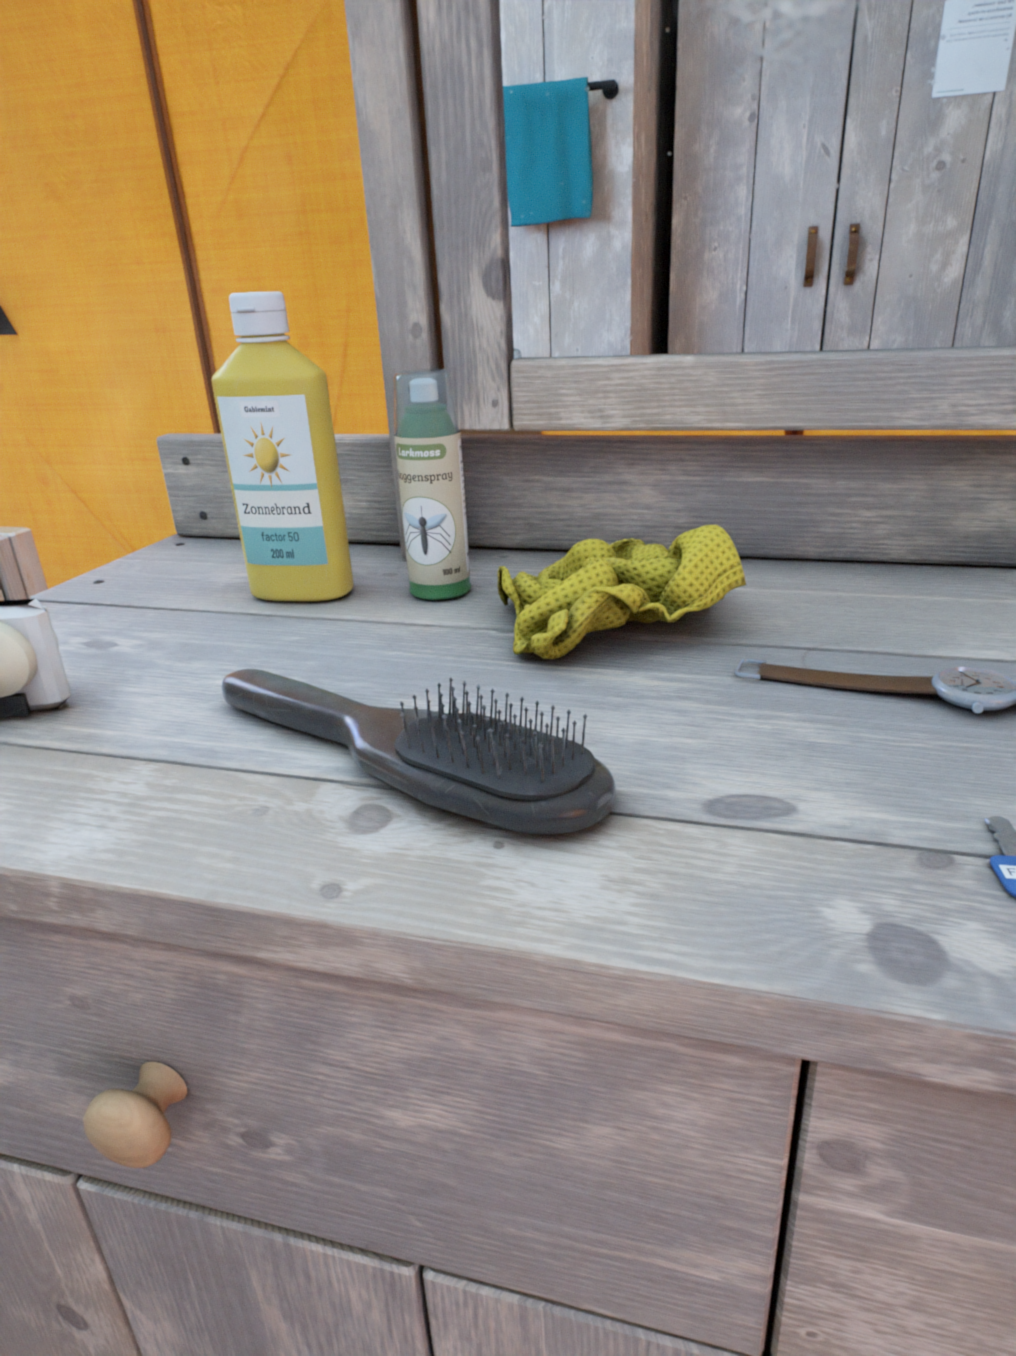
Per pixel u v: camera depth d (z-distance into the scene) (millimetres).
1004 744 397
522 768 349
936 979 268
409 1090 357
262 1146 403
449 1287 407
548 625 495
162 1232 455
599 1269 373
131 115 775
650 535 678
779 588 604
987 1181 295
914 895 304
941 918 293
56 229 840
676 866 324
